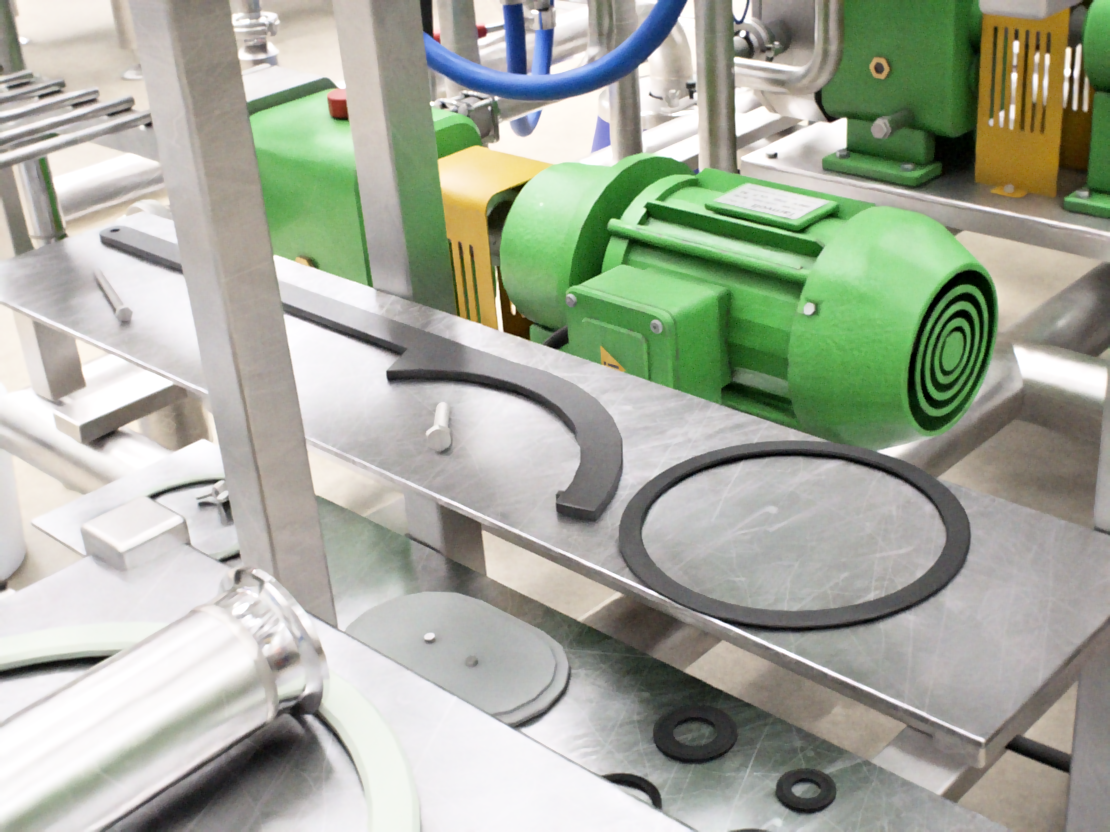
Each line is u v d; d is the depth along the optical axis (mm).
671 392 882
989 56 1632
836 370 932
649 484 786
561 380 893
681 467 799
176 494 1232
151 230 1192
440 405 872
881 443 973
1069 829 808
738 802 869
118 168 1798
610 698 961
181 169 638
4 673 517
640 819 431
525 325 1311
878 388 930
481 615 1038
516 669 982
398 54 969
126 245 1154
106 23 4182
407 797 438
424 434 860
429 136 1006
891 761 927
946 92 1660
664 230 1038
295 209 1278
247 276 661
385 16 953
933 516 744
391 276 1037
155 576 563
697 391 977
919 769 919
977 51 1673
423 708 483
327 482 1847
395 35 963
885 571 706
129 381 1488
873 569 708
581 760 911
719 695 955
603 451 814
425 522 1125
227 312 660
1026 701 620
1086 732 775
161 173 1826
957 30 1634
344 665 506
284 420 698
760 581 707
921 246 939
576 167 1130
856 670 644
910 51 1670
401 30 965
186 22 607
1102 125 1576
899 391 928
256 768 463
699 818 860
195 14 609
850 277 927
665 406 867
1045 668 635
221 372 681
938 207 1673
